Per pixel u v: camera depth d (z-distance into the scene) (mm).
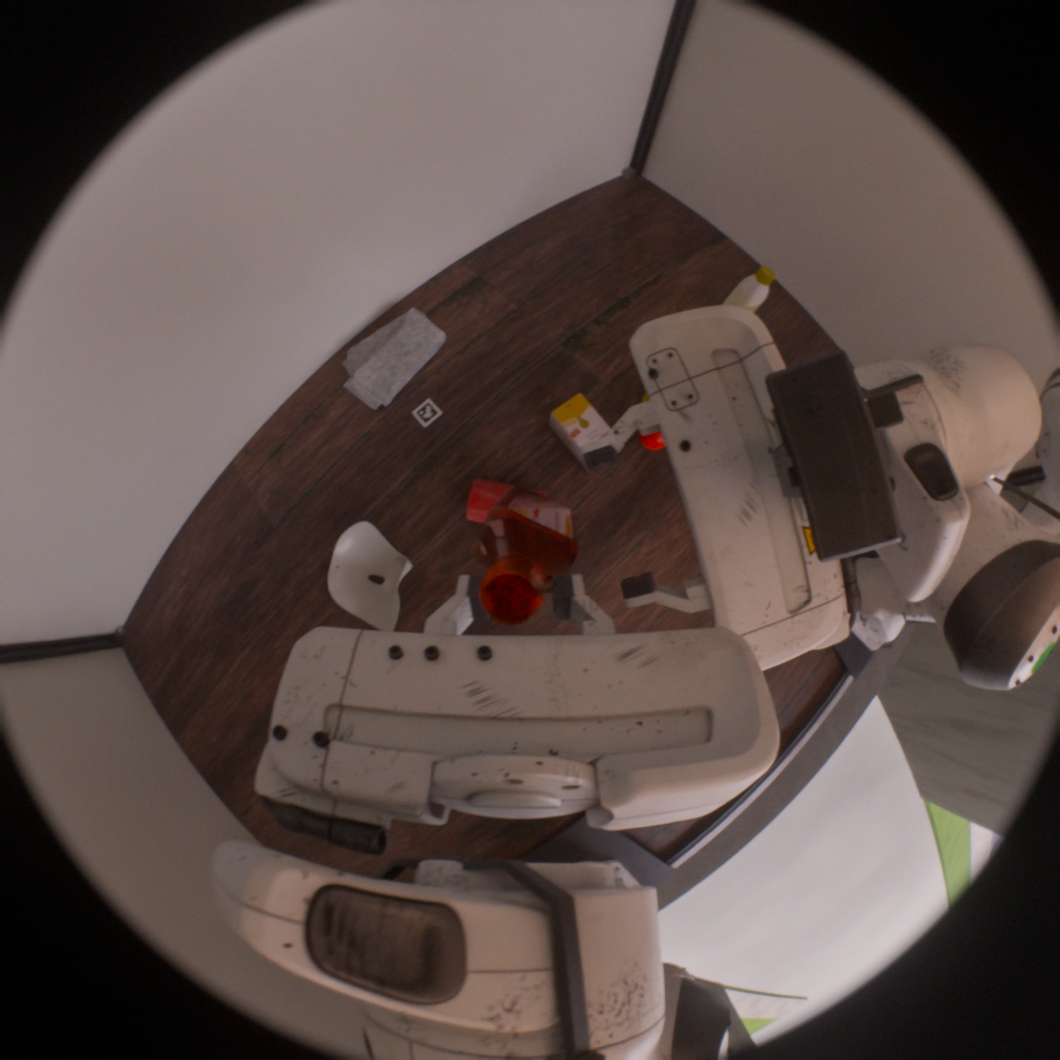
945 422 113
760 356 164
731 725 116
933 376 120
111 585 514
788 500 172
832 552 104
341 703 127
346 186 386
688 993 66
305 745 110
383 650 148
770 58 243
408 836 597
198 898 306
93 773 305
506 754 103
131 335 290
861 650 635
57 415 236
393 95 283
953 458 115
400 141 369
